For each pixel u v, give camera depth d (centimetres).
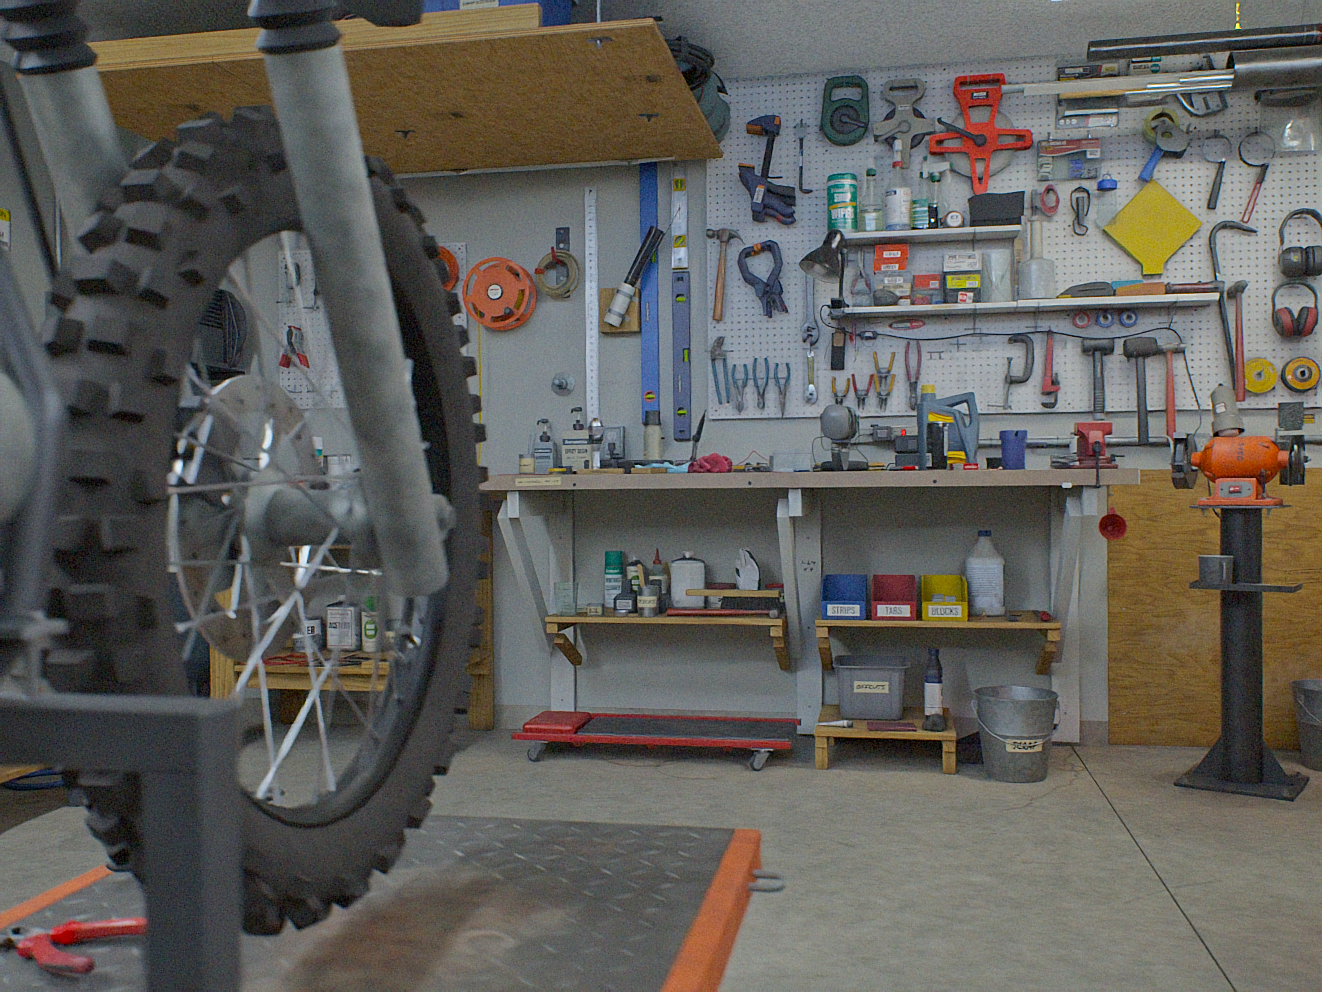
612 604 432.7
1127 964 226.8
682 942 108.3
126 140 473.2
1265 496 349.0
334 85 85.3
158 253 80.7
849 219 412.0
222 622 103.7
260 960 105.0
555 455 442.9
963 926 247.0
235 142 89.0
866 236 409.4
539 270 440.8
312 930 112.1
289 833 97.2
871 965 227.4
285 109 85.4
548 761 398.2
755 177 422.0
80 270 78.0
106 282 77.7
